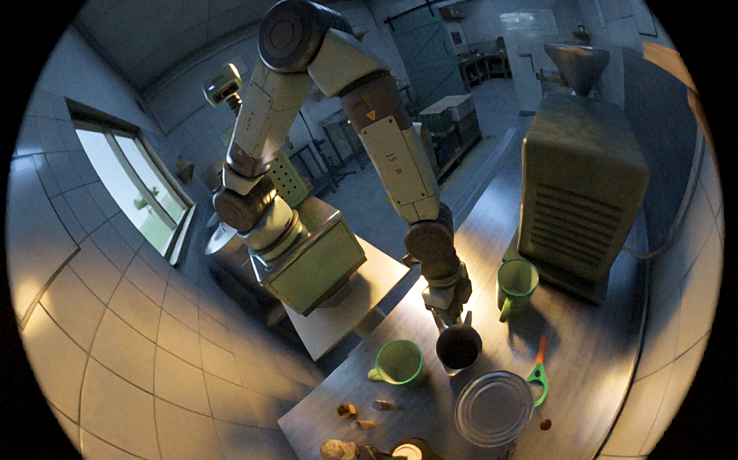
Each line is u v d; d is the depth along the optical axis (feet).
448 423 0.978
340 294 1.986
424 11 7.713
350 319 1.849
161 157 4.300
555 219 1.046
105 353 0.479
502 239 1.795
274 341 3.402
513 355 1.105
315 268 1.701
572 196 0.863
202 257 3.301
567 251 1.084
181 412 0.740
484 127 9.297
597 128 0.701
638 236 0.897
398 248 6.111
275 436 1.291
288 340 4.077
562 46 0.809
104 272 0.840
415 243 0.961
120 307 0.853
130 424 0.312
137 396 0.513
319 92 10.082
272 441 1.198
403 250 5.979
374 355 1.562
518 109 8.696
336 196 10.008
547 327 1.096
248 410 1.361
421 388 1.235
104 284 0.785
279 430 1.420
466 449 0.793
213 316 2.242
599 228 0.787
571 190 0.850
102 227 1.016
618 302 0.818
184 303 1.827
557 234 1.091
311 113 10.253
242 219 1.376
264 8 5.700
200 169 7.769
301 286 1.675
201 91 6.572
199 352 1.466
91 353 0.364
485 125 9.419
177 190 4.722
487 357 1.190
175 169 5.239
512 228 1.819
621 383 0.413
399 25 9.384
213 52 6.045
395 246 6.215
